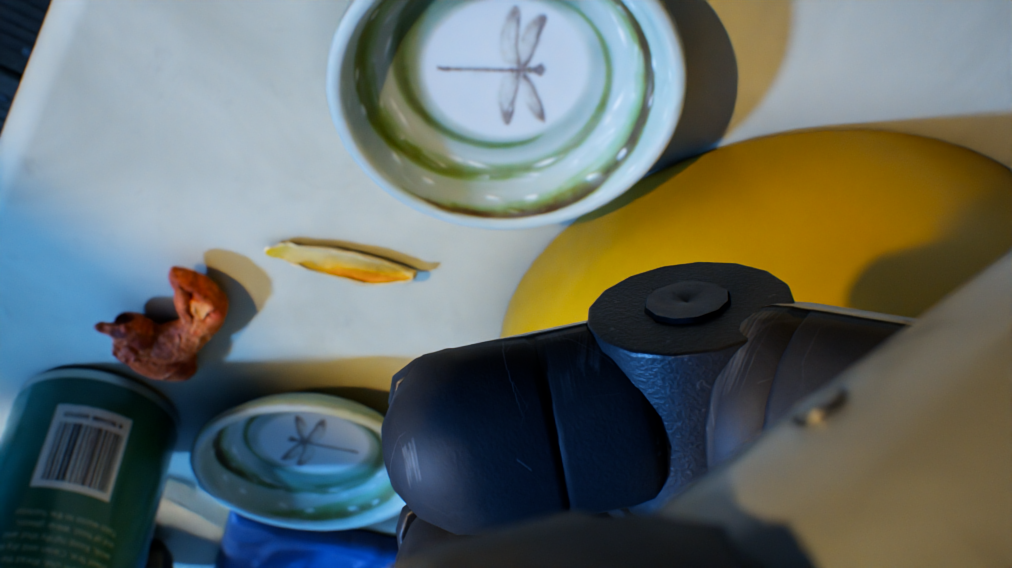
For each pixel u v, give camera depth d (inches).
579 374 3.61
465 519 3.67
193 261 13.32
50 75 11.07
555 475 3.58
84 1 10.36
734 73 11.06
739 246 10.40
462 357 3.77
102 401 14.66
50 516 13.29
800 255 10.03
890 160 11.09
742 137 11.75
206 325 13.56
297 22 10.54
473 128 11.18
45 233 12.91
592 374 3.60
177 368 14.26
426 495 3.65
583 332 3.77
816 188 10.76
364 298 13.90
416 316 14.20
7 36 34.88
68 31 10.64
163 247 13.11
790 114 11.50
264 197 12.44
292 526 16.96
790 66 11.00
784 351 3.37
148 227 12.83
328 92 10.12
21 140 11.78
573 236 12.40
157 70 11.00
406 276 13.35
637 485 3.65
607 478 3.61
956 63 10.97
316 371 15.18
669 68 9.94
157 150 11.86
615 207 12.05
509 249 13.16
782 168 11.13
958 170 11.19
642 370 3.53
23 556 12.85
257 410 14.37
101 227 12.83
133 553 14.00
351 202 12.51
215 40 10.71
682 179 11.63
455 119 11.09
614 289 4.01
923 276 9.59
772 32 10.67
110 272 13.47
